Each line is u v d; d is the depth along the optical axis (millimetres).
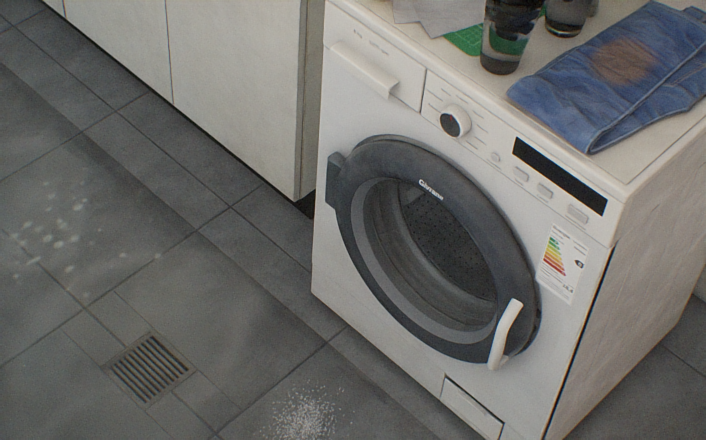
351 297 2415
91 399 2363
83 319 2483
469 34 1835
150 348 2448
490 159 1828
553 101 1705
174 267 2583
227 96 2512
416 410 2393
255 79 2391
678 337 2547
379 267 2209
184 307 2518
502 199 1870
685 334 2553
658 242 1961
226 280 2569
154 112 2876
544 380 2064
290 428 2349
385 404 2397
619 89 1750
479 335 2076
